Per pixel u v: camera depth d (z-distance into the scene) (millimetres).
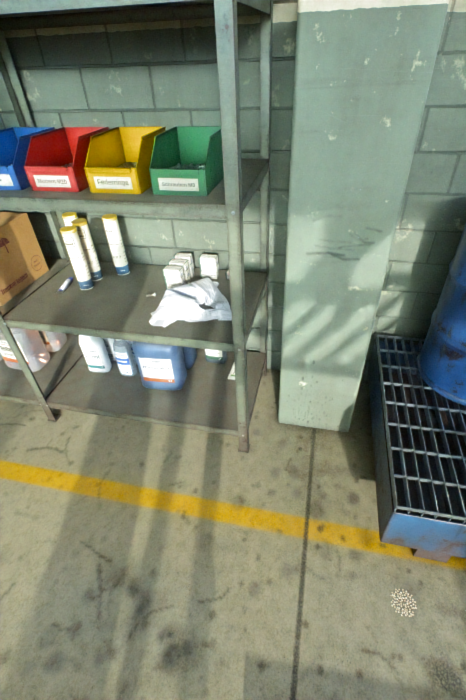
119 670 995
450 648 1007
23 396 1644
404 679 961
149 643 1038
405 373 1705
